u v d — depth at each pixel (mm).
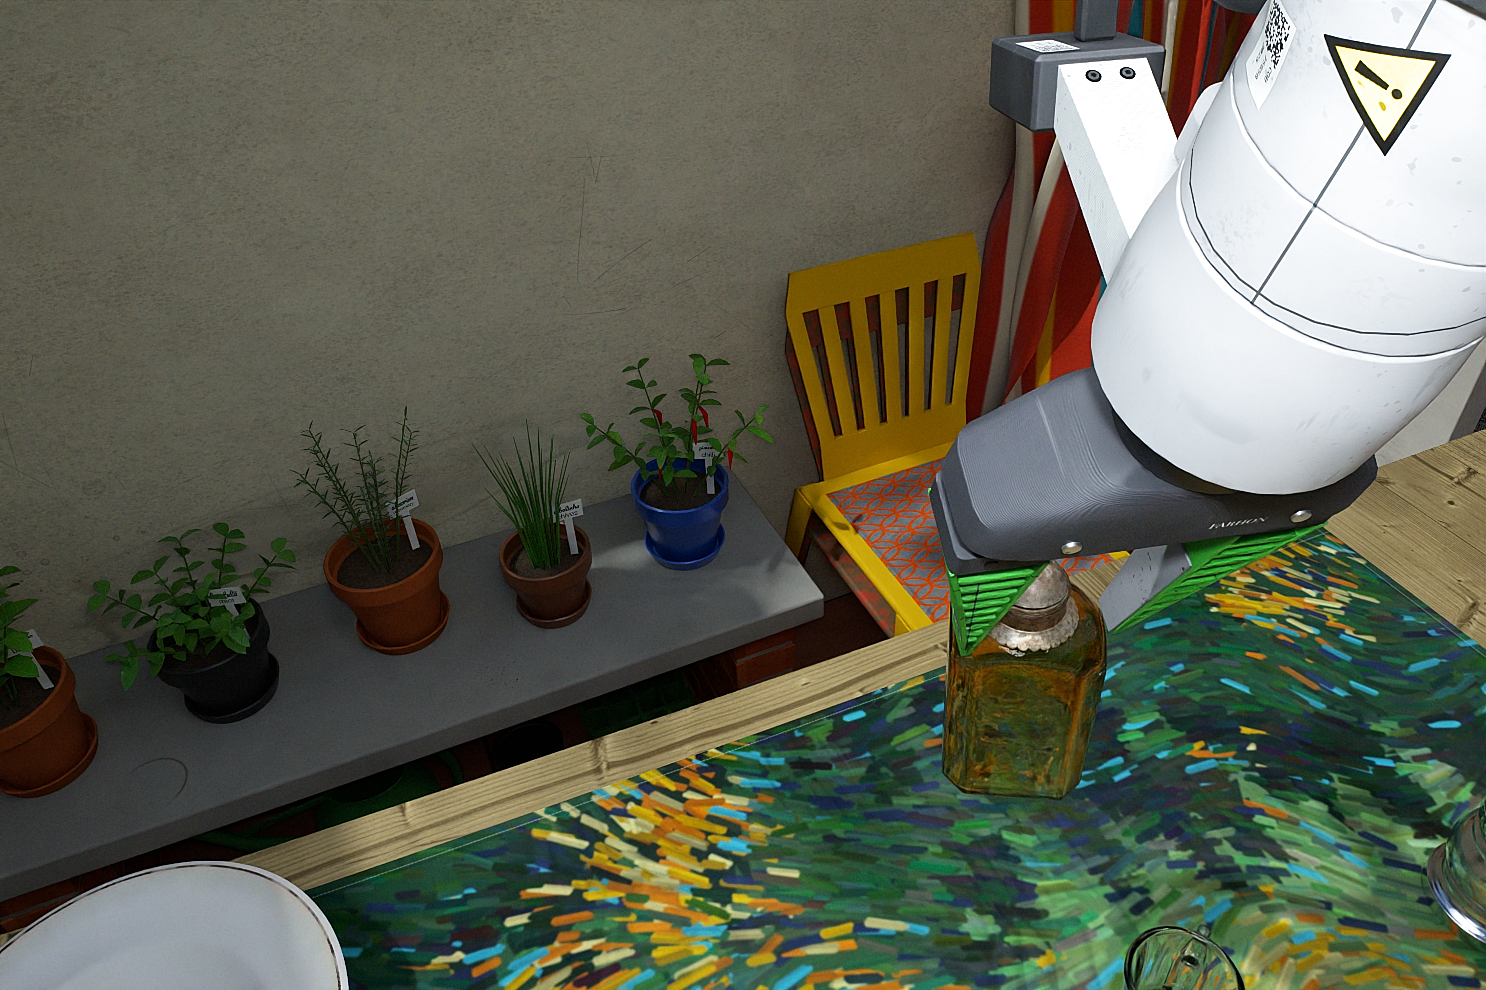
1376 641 879
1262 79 166
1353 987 639
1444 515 1014
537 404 1640
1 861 1247
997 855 728
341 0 1201
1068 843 734
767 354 1780
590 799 779
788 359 1665
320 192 1316
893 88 1586
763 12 1429
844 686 863
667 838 749
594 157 1447
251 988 634
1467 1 122
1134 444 259
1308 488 226
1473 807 741
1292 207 169
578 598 1548
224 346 1375
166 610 1564
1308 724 810
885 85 1577
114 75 1144
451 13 1261
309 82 1237
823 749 810
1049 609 399
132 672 1263
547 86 1363
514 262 1486
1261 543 334
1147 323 215
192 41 1159
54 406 1322
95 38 1116
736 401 1810
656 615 1570
